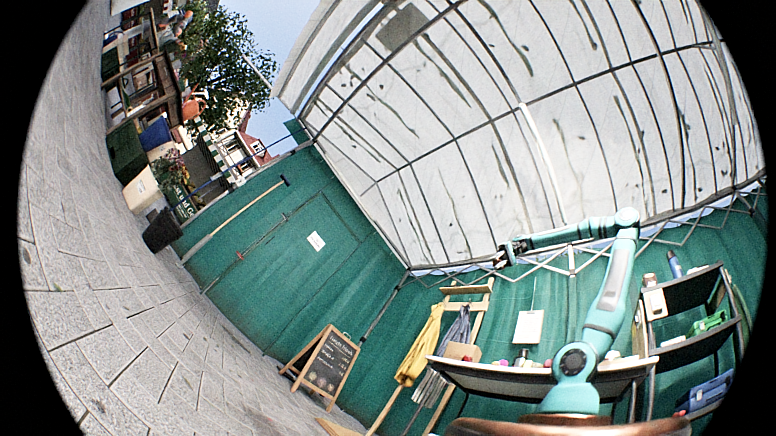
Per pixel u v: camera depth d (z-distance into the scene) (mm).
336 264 2694
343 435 891
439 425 1170
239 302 1783
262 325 1878
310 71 2035
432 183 2817
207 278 1612
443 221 2888
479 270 2514
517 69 1494
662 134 799
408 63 1816
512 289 1968
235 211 1989
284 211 2383
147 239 801
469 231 2665
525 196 2070
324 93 2372
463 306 1876
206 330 918
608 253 1364
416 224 3204
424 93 2064
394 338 2402
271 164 2310
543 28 1069
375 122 2563
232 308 1712
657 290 498
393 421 1384
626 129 1095
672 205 868
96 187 308
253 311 1862
